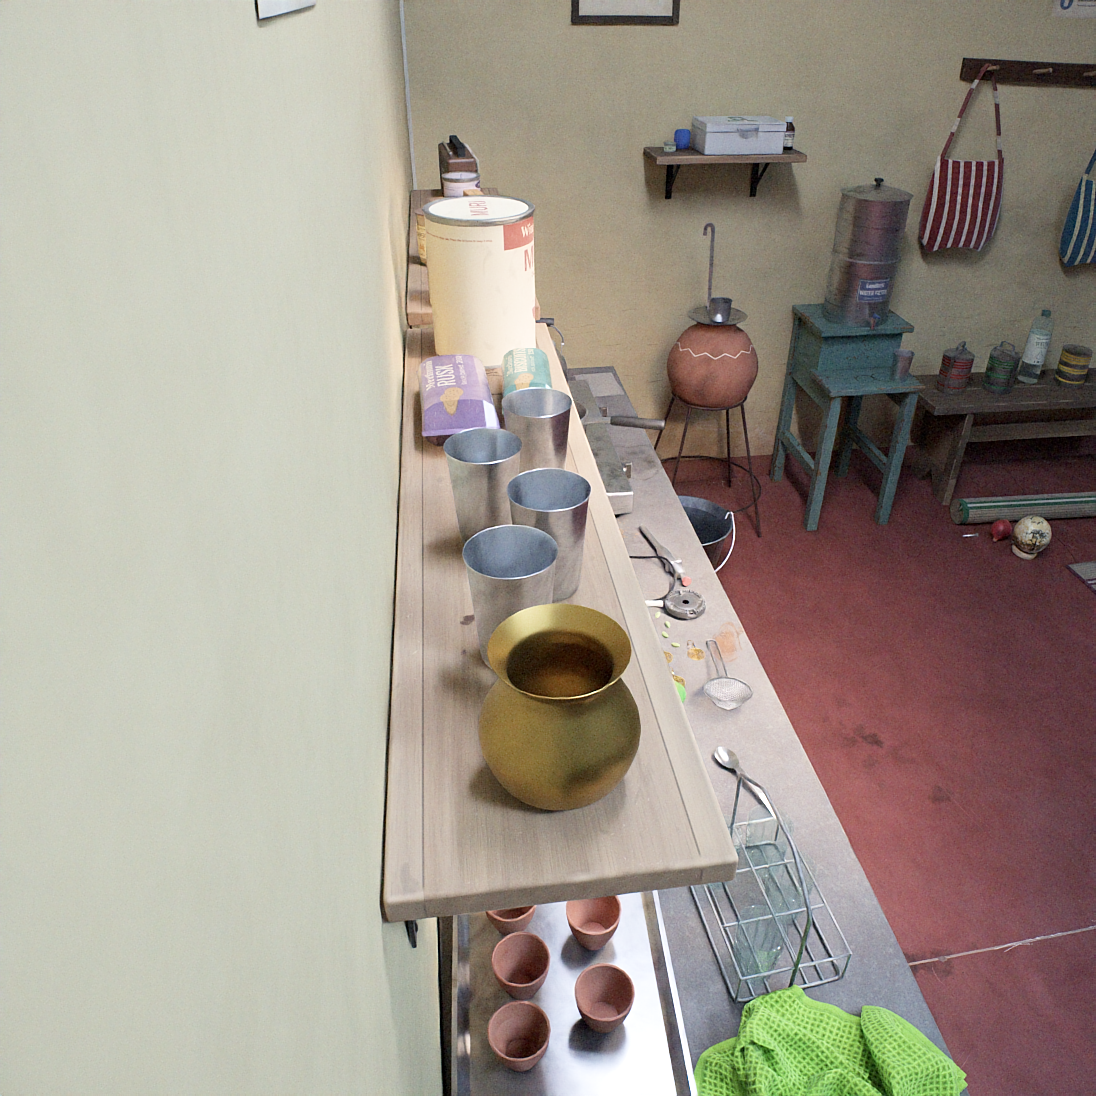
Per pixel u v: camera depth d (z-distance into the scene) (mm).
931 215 3042
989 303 3356
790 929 1052
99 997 137
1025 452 3770
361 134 804
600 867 530
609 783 538
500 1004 972
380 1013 477
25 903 117
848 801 2208
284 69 390
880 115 2914
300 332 391
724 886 1099
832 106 2879
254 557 274
